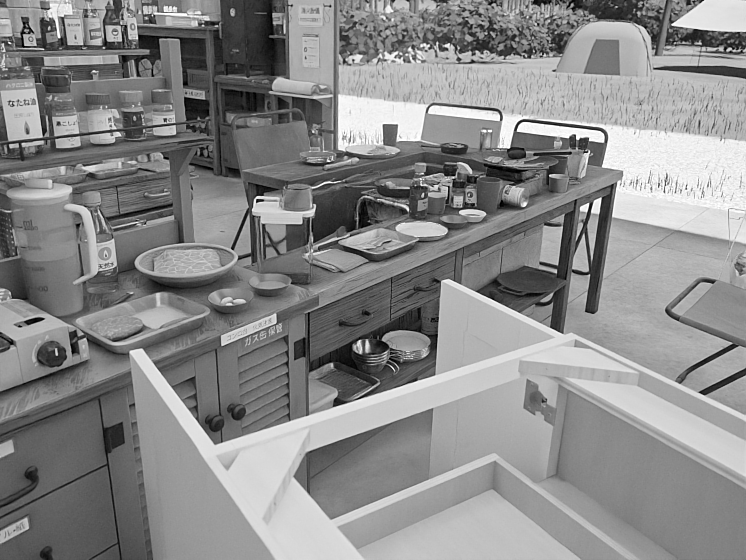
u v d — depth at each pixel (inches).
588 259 151.11
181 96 61.17
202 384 51.82
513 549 43.18
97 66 119.16
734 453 34.30
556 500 43.96
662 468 40.01
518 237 121.41
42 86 52.43
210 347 49.95
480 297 50.76
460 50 985.29
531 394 47.68
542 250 172.75
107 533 48.24
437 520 45.50
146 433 41.40
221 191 221.93
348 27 788.78
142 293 57.12
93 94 52.99
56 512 44.59
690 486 38.64
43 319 48.34
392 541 43.57
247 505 28.15
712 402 36.82
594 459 44.32
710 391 90.61
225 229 182.81
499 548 43.23
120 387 44.68
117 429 46.68
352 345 86.78
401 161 134.15
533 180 104.26
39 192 48.99
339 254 76.04
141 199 114.21
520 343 47.57
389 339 92.67
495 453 52.18
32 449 42.17
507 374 41.19
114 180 109.13
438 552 42.77
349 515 42.14
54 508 44.40
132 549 50.39
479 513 46.25
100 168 114.28
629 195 230.96
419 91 528.64
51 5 231.66
